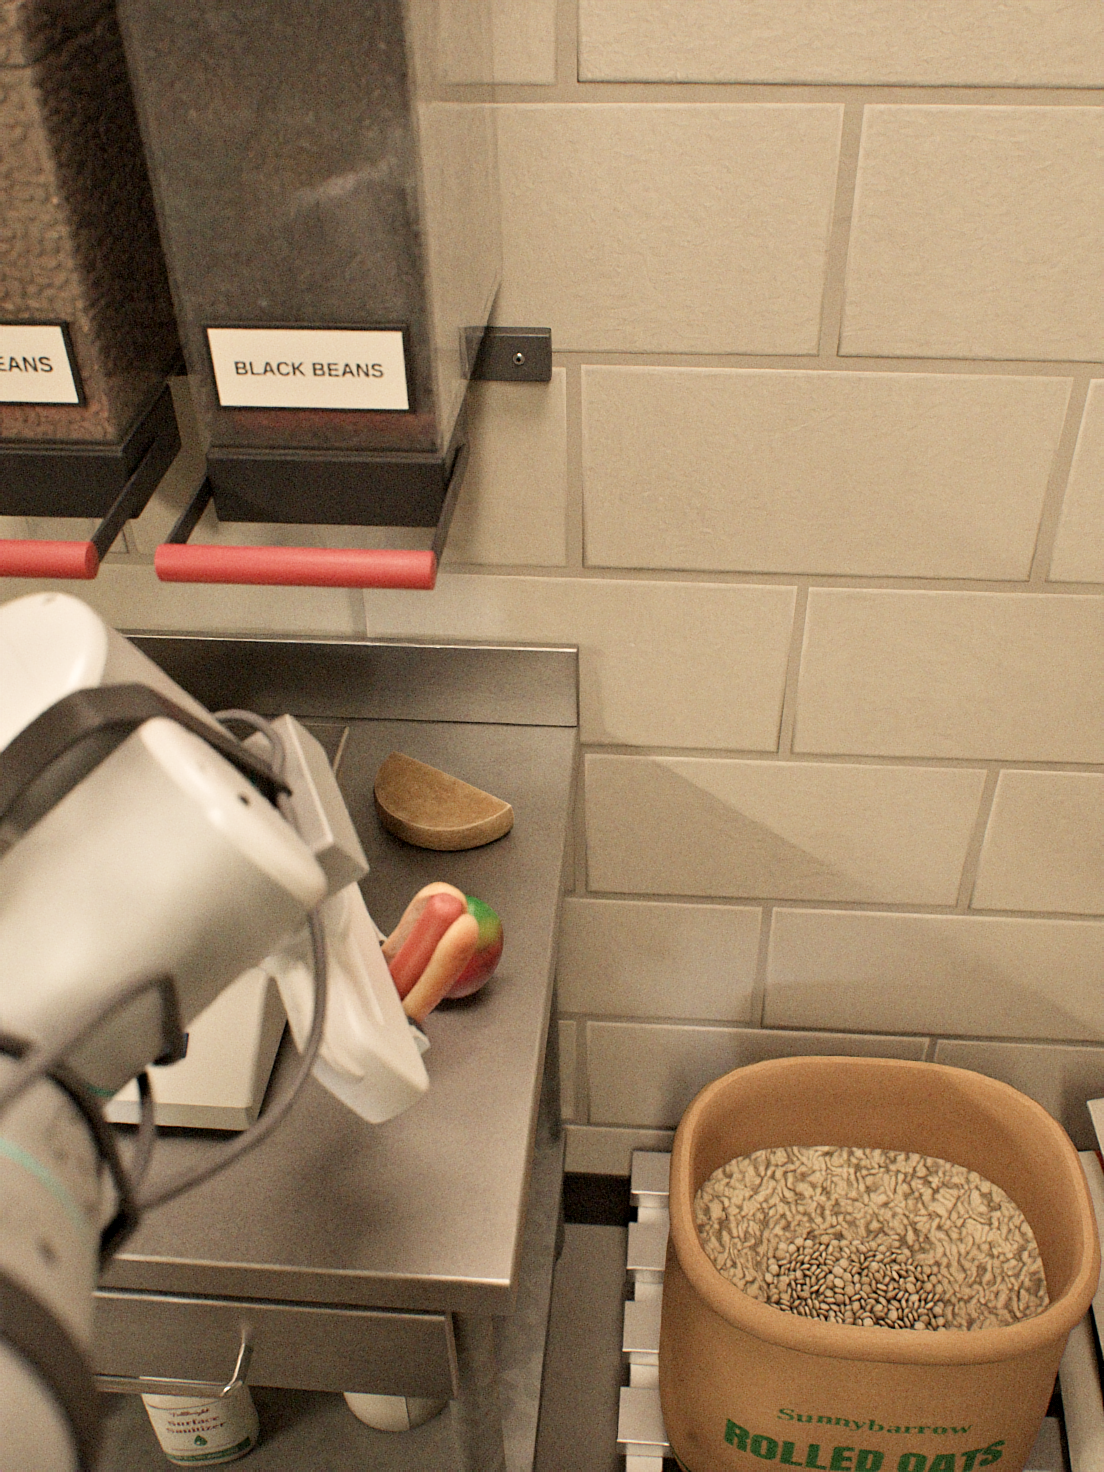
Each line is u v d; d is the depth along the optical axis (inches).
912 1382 47.28
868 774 55.11
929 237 42.06
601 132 40.98
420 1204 37.93
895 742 53.98
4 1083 12.74
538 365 44.82
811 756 54.84
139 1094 22.35
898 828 56.72
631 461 47.48
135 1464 56.28
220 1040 39.15
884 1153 57.13
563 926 61.86
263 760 26.50
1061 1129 51.55
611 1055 67.04
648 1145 71.29
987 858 57.28
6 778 21.89
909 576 49.40
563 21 39.24
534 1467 56.31
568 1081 68.65
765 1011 64.18
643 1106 69.28
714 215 42.20
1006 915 59.29
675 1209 49.44
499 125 41.10
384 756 52.52
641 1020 65.42
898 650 51.36
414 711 53.84
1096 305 42.91
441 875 47.62
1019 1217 54.77
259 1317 37.85
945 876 58.15
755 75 39.65
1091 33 38.26
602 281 43.75
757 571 49.77
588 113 40.69
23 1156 15.36
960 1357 45.73
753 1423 50.43
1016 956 60.65
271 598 52.22
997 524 47.85
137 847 20.79
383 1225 37.46
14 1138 15.58
